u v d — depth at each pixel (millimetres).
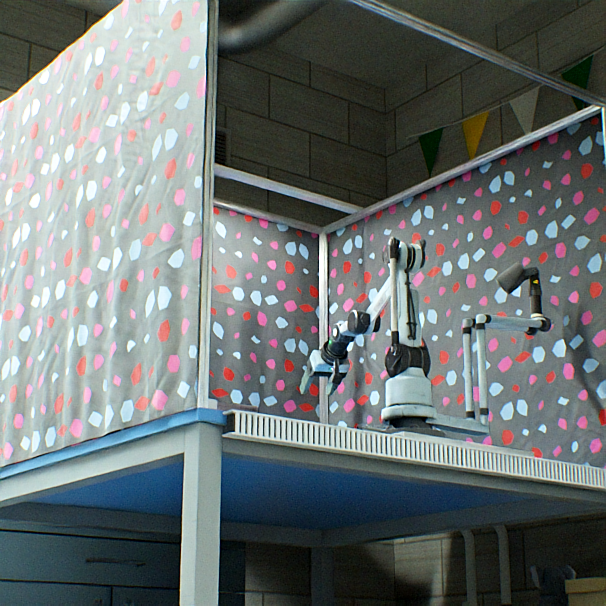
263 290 3789
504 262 3307
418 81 4974
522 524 4062
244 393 3639
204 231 2196
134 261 2377
